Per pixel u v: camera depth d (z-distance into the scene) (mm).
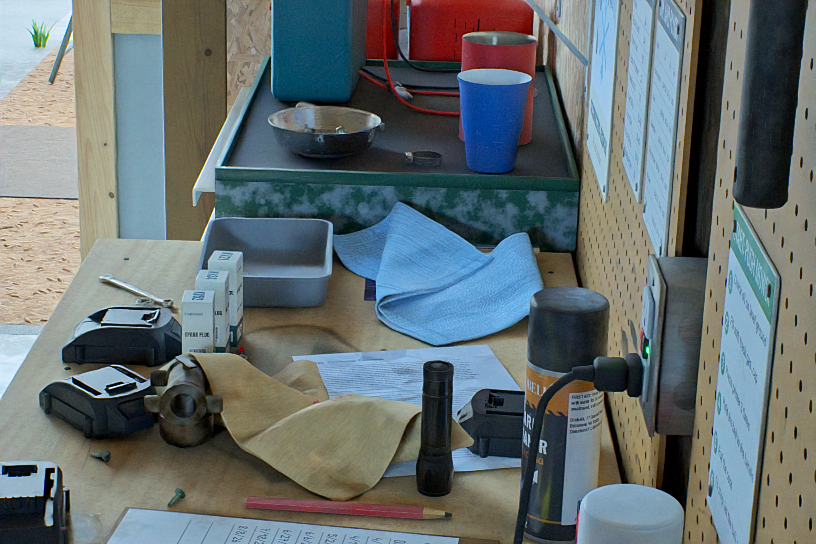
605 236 1837
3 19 7978
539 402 1292
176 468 1564
